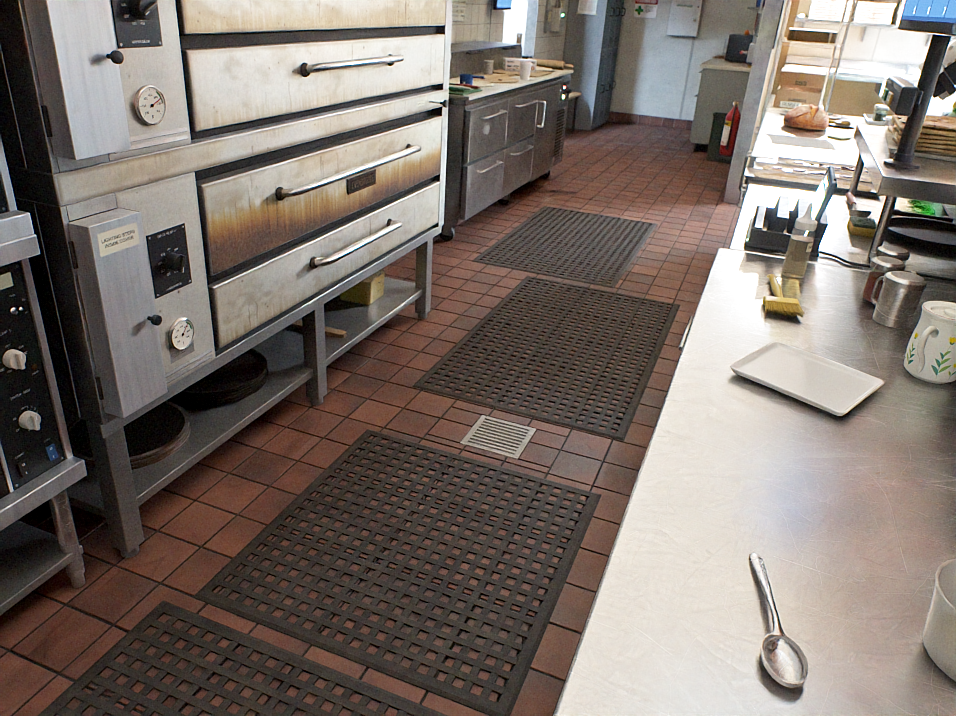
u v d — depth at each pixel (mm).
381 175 2771
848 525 877
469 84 4561
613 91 9671
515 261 4461
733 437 1041
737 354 1292
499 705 1668
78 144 1464
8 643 1750
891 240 2011
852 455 1017
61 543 1840
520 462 2548
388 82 2669
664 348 3458
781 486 941
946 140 1897
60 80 1401
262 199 2137
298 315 2474
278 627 1834
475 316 3670
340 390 2926
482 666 1762
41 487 1666
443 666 1755
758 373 1212
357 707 1643
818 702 649
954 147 1887
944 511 913
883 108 4084
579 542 2187
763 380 1174
